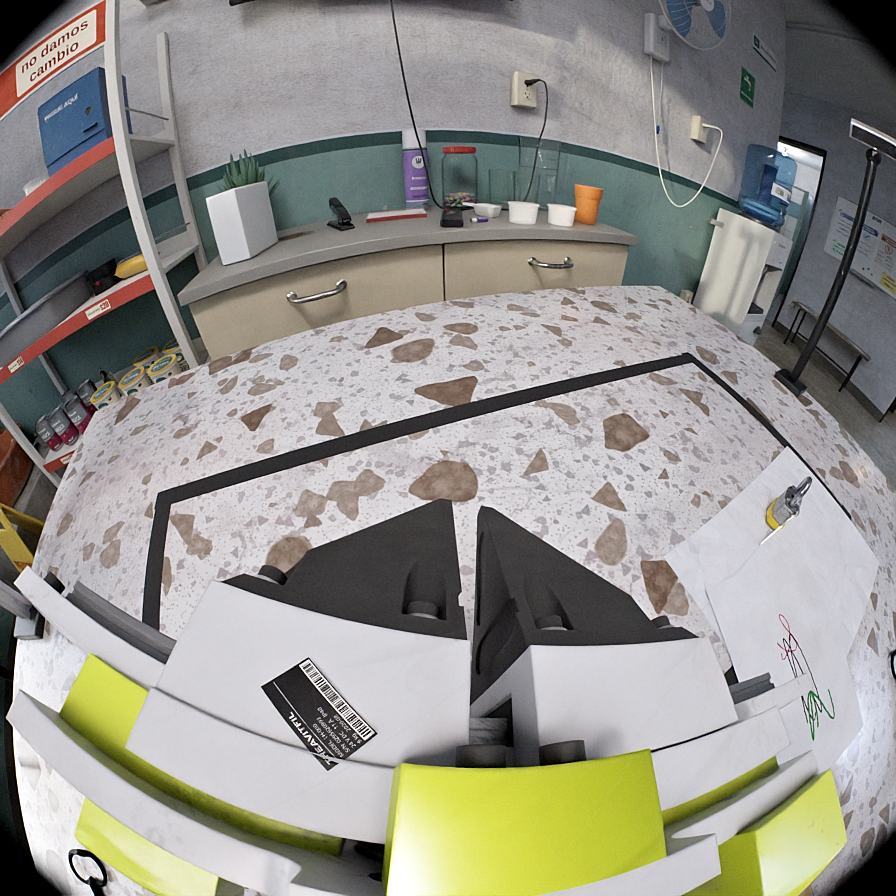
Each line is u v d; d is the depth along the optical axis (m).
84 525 0.228
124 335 0.729
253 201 0.474
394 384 0.367
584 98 0.657
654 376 0.381
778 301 3.331
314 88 0.494
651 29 0.391
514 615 0.059
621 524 0.241
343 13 0.337
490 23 0.433
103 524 0.232
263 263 0.474
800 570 0.185
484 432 0.313
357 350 0.422
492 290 0.679
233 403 0.357
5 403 0.545
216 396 0.369
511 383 0.365
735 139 0.768
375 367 0.392
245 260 0.521
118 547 0.217
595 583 0.071
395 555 0.069
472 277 0.644
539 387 0.360
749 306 1.114
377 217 0.658
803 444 0.294
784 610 0.166
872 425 1.364
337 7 0.316
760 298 1.209
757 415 0.331
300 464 0.289
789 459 0.276
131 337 0.747
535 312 0.496
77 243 0.458
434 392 0.355
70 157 0.197
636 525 0.239
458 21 0.420
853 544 0.185
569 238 0.613
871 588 0.144
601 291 0.584
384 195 0.791
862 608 0.136
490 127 0.707
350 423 0.325
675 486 0.263
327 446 0.304
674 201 1.010
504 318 0.479
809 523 0.215
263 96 0.460
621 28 0.427
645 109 0.688
